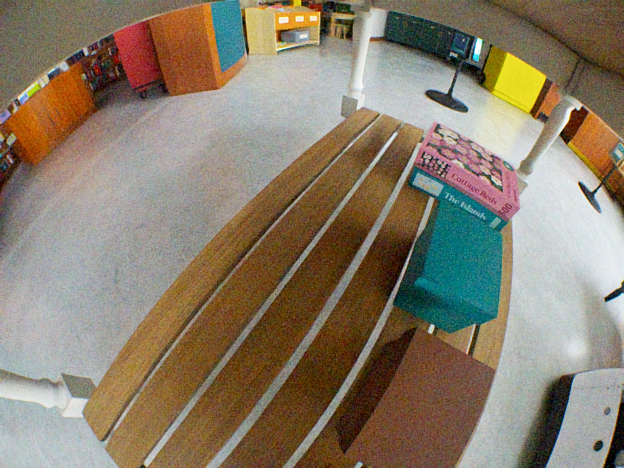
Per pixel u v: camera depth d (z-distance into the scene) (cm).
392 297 56.9
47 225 69.9
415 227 42.0
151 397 24.1
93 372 39.6
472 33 30.6
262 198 45.3
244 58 181.7
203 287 34.8
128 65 114.6
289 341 30.7
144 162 90.4
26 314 42.3
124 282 56.6
